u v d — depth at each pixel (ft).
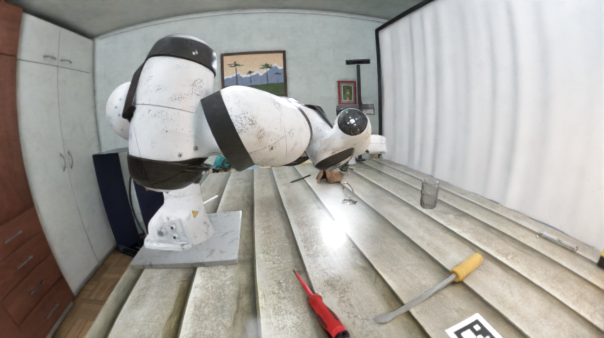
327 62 6.931
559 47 1.222
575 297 0.724
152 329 0.976
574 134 1.293
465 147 2.909
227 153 0.844
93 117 5.358
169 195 1.761
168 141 0.769
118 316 0.999
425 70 3.509
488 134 2.495
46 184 3.269
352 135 1.626
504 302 0.983
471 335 0.850
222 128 0.799
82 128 4.801
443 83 3.144
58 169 3.749
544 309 0.788
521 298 0.955
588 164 1.149
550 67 1.405
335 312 1.204
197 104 0.835
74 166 4.425
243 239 2.082
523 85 1.809
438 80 3.261
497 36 1.977
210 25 5.805
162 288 1.344
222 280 1.499
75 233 4.142
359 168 4.532
